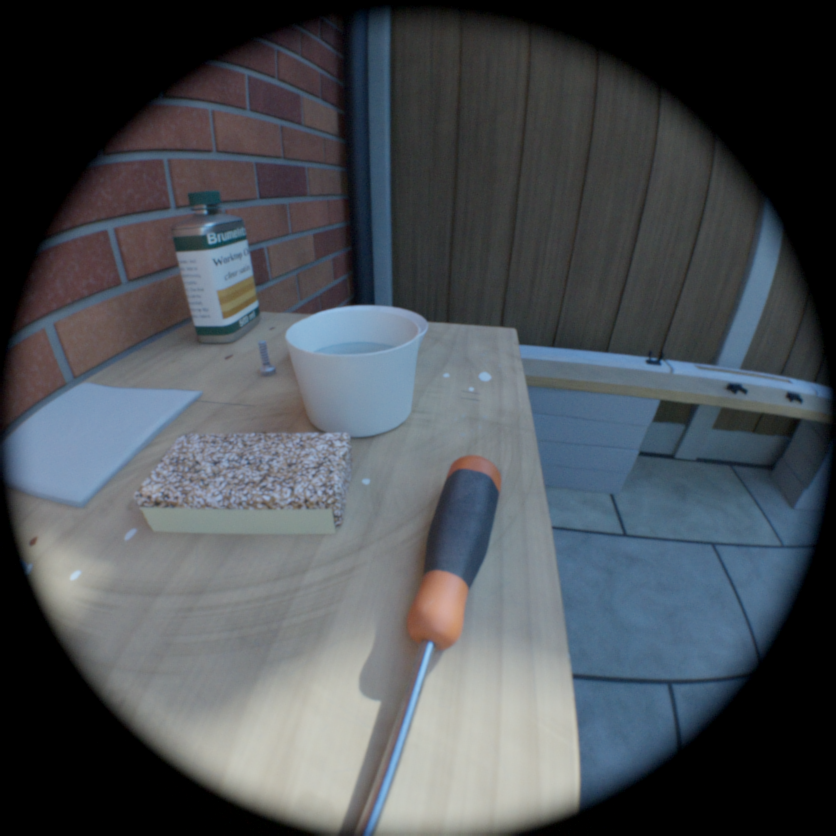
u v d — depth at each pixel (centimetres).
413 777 10.9
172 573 17.3
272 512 18.8
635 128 92.7
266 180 63.8
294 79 65.1
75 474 22.2
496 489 19.8
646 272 113.5
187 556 18.2
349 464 22.7
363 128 88.6
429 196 114.3
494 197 111.2
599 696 73.8
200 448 21.6
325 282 97.1
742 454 141.6
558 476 128.6
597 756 63.3
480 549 16.8
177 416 29.4
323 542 19.4
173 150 41.9
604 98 89.3
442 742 11.9
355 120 87.0
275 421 29.1
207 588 16.7
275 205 68.3
